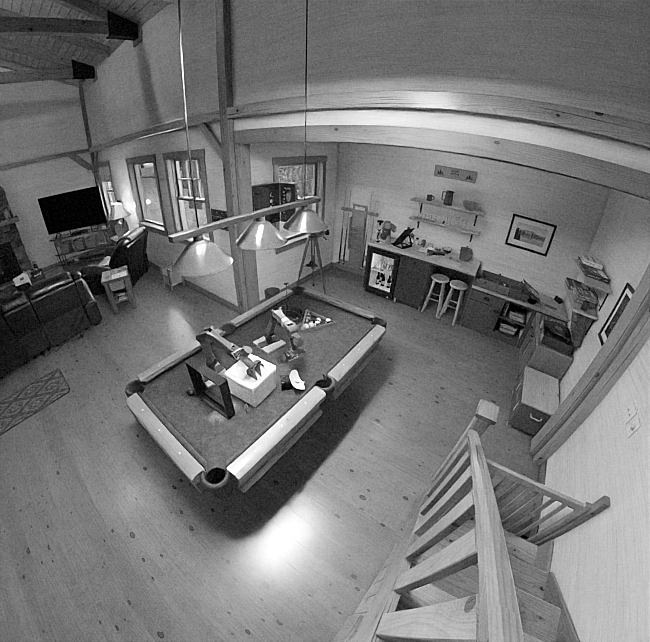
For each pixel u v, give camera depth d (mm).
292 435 1884
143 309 4357
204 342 1923
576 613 755
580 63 963
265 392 1943
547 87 1141
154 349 3529
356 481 2159
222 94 2530
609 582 705
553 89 1126
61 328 3424
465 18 1194
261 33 2028
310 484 2142
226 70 2371
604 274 2105
